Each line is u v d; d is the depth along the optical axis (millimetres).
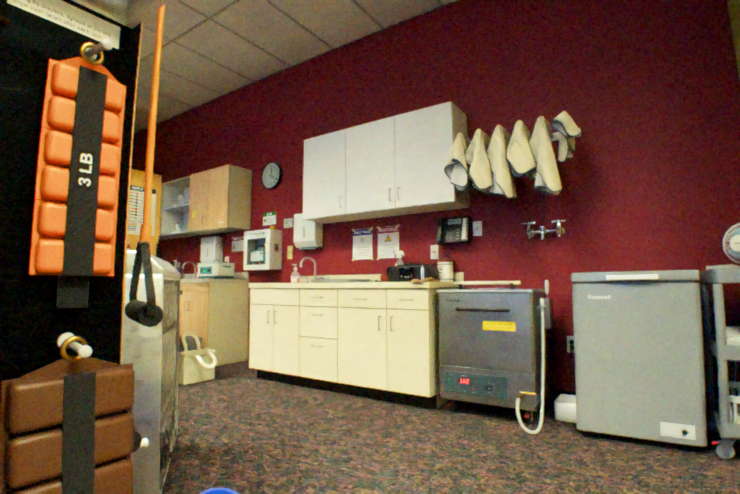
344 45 4162
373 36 3963
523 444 2106
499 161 2650
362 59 4016
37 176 466
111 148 529
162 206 5284
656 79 2622
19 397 413
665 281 2021
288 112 4539
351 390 3137
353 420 2534
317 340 3245
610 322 2139
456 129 3138
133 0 567
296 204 4355
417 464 1893
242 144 4942
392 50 3825
